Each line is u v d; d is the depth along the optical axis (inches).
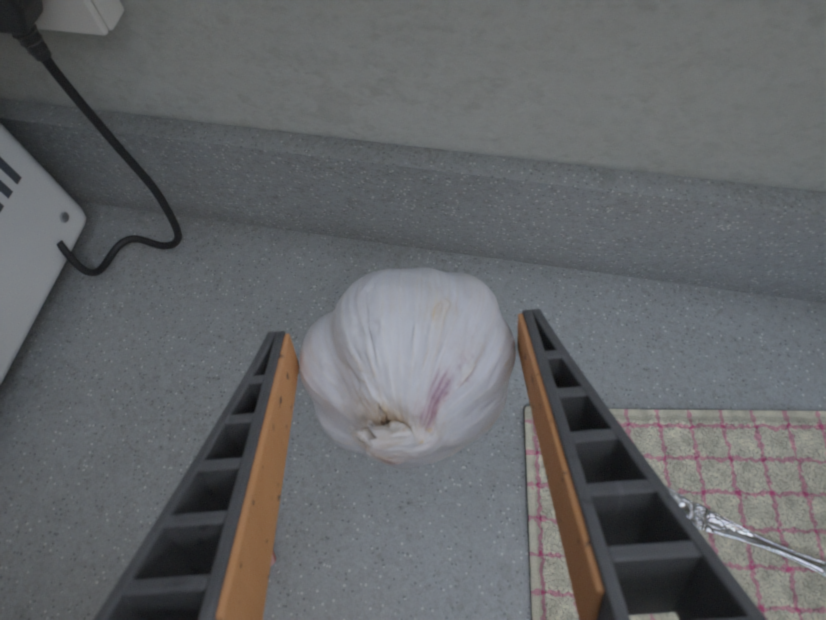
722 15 10.56
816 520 14.10
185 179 17.35
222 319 17.54
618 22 11.06
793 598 13.38
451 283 4.98
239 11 12.48
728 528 13.88
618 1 10.69
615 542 3.91
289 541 14.60
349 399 4.80
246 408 4.62
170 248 18.56
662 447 15.05
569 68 12.19
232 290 17.98
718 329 16.62
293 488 15.18
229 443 4.38
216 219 19.16
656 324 16.78
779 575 13.61
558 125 13.67
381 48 12.64
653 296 17.19
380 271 5.06
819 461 14.71
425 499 14.89
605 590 3.07
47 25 12.50
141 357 17.10
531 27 11.50
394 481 15.13
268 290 17.92
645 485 3.55
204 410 16.26
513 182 14.61
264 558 3.95
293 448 15.66
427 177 15.08
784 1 10.14
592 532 3.32
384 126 14.81
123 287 18.22
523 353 4.95
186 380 16.70
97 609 14.12
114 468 15.65
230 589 3.32
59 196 16.74
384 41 12.46
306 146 15.34
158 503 15.18
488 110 13.66
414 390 4.58
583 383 4.28
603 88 12.48
